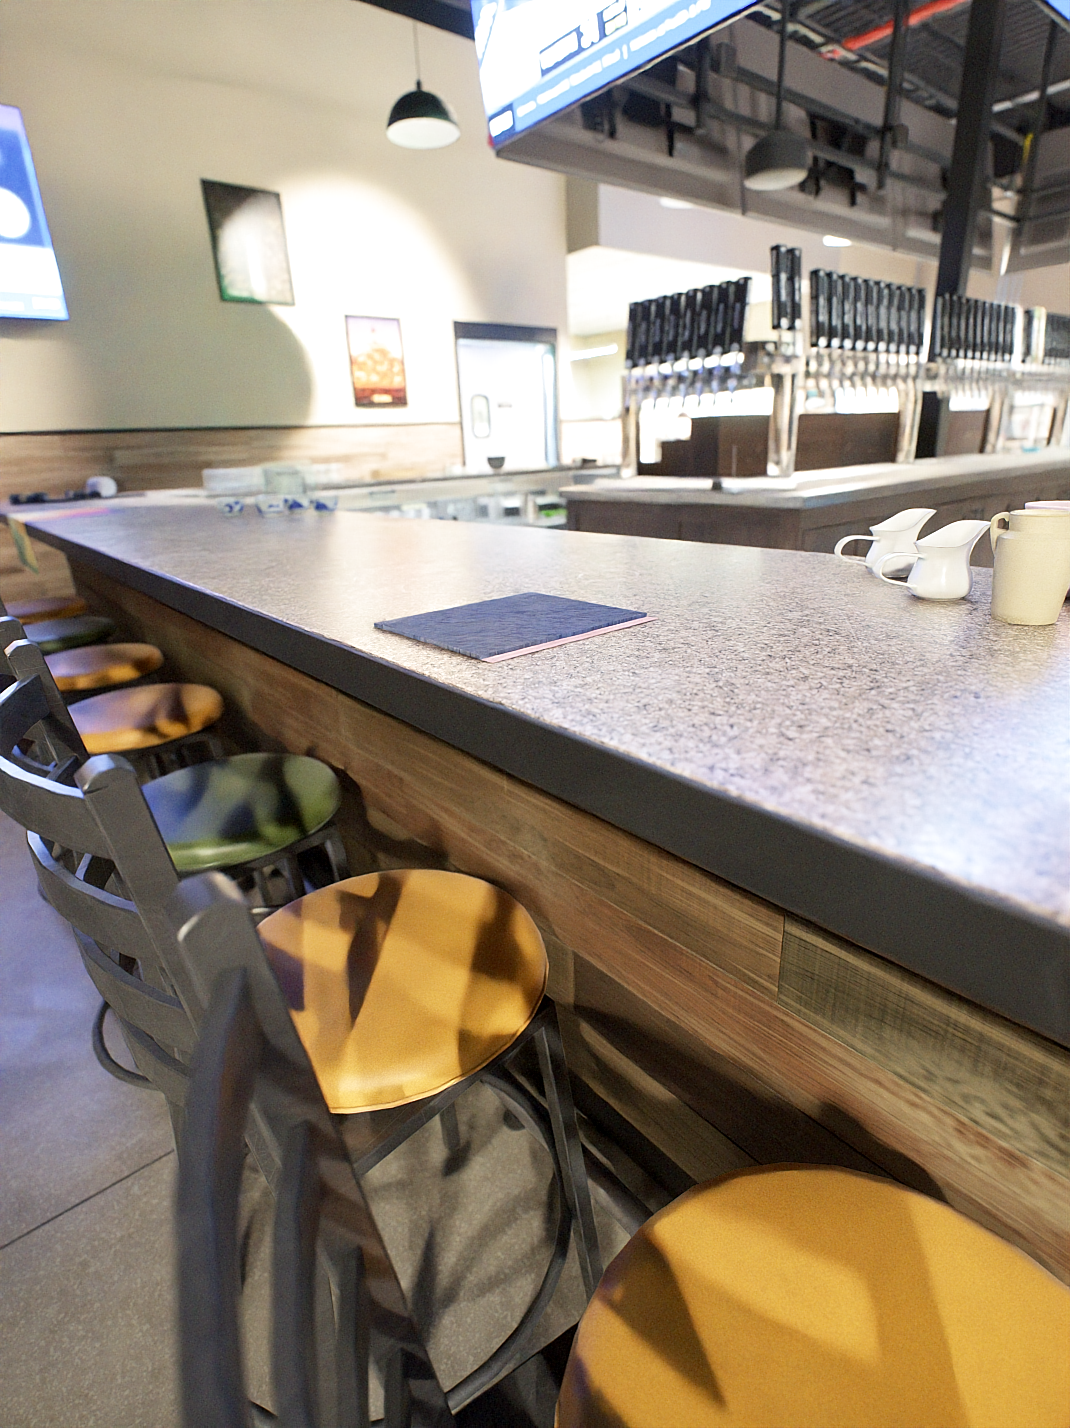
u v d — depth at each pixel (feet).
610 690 1.749
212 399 17.683
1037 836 1.052
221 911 1.006
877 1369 1.570
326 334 18.997
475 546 4.369
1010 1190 2.084
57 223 15.074
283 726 6.075
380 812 4.950
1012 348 13.175
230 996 0.980
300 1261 0.974
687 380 10.457
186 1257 0.662
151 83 15.485
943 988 2.086
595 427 25.429
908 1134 2.304
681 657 1.984
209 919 0.998
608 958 3.321
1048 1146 1.963
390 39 18.242
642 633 2.246
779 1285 1.734
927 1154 2.269
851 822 1.113
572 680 1.835
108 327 16.041
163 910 1.035
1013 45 24.758
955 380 12.112
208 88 16.132
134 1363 3.536
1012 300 33.554
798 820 1.134
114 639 11.377
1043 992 0.900
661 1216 1.922
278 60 16.839
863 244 15.725
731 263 25.685
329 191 18.206
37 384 15.505
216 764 4.839
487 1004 2.657
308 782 4.511
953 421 15.630
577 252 22.745
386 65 18.331
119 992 2.002
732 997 2.760
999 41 11.845
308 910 3.246
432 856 4.477
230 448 18.164
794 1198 1.933
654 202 22.881
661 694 1.706
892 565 2.869
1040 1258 2.067
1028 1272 1.743
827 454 12.907
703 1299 1.714
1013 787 1.196
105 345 16.086
